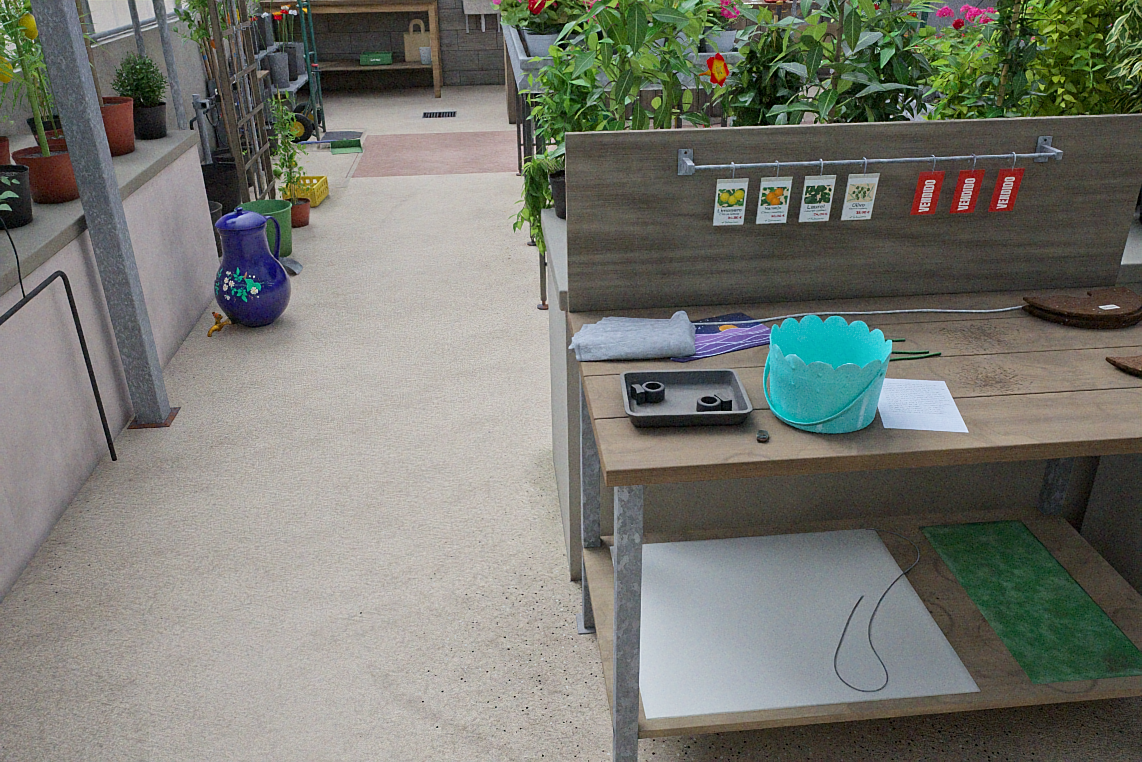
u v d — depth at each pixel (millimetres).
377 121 7966
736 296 1913
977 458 1400
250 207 4756
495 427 3102
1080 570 2007
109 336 3059
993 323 1813
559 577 2387
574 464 2221
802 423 1431
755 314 1870
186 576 2411
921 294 1952
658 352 1671
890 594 1942
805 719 1651
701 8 2268
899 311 1865
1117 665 1749
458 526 2595
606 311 1895
